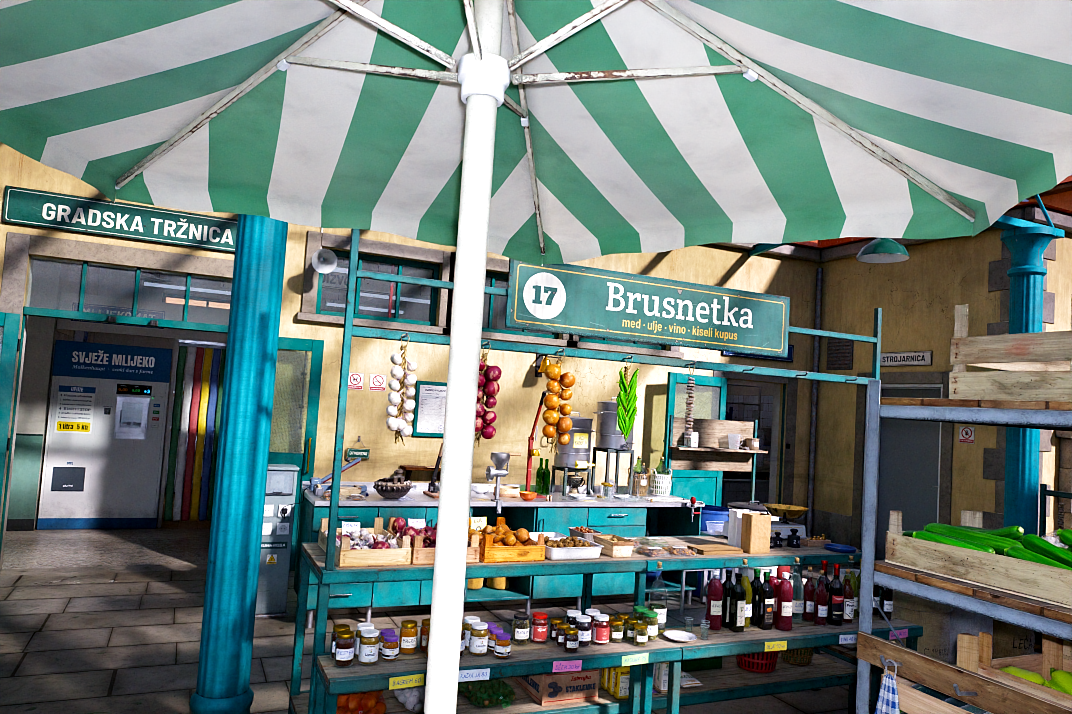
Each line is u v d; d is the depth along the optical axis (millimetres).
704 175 1753
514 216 2148
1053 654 1978
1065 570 1410
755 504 7319
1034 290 5719
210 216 6760
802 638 3566
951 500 7878
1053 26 1003
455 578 1122
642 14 1363
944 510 7919
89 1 1188
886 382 8707
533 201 2086
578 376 8301
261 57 1494
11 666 4215
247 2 1288
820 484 9503
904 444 8687
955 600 1552
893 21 1106
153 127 1655
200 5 1263
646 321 3613
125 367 8323
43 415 7951
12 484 7821
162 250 6619
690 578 6624
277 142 1748
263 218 3411
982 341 1660
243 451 3349
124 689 4000
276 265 3452
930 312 8285
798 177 1696
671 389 8485
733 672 4098
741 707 4293
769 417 14787
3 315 6044
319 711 2872
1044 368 1867
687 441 7238
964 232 1674
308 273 7107
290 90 1592
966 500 7728
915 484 8514
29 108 1466
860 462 8947
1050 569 1433
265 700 3974
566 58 1502
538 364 8092
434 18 1422
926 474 8400
